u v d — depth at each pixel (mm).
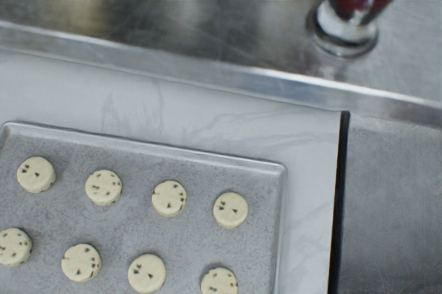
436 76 358
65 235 759
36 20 353
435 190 841
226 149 846
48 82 877
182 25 360
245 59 351
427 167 860
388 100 352
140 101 875
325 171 842
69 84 879
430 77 357
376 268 774
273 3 376
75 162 813
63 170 805
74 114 853
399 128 890
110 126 848
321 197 820
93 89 878
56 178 798
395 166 856
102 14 359
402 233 803
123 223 774
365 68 356
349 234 796
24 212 770
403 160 862
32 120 842
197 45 354
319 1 380
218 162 828
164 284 738
